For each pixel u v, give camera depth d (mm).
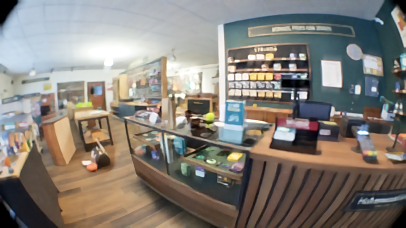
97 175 1467
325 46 1549
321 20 1417
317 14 1413
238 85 2540
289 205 475
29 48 1152
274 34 2023
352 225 219
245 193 636
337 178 345
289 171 476
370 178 237
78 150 2121
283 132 569
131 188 1352
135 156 1381
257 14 1996
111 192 1195
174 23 2481
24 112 1115
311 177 417
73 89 5173
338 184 338
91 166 1534
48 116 3903
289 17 1757
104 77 6649
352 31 1101
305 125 527
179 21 2403
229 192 851
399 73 473
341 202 312
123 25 2169
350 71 1376
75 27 1542
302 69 1774
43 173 640
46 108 3157
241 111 666
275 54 2107
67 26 1359
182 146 1013
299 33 1754
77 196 923
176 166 1227
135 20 2074
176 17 2208
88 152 2124
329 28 1376
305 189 431
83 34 1977
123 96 5085
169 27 2667
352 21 1015
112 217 816
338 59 1467
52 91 4225
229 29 2516
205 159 918
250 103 2587
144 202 1146
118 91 5648
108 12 1505
